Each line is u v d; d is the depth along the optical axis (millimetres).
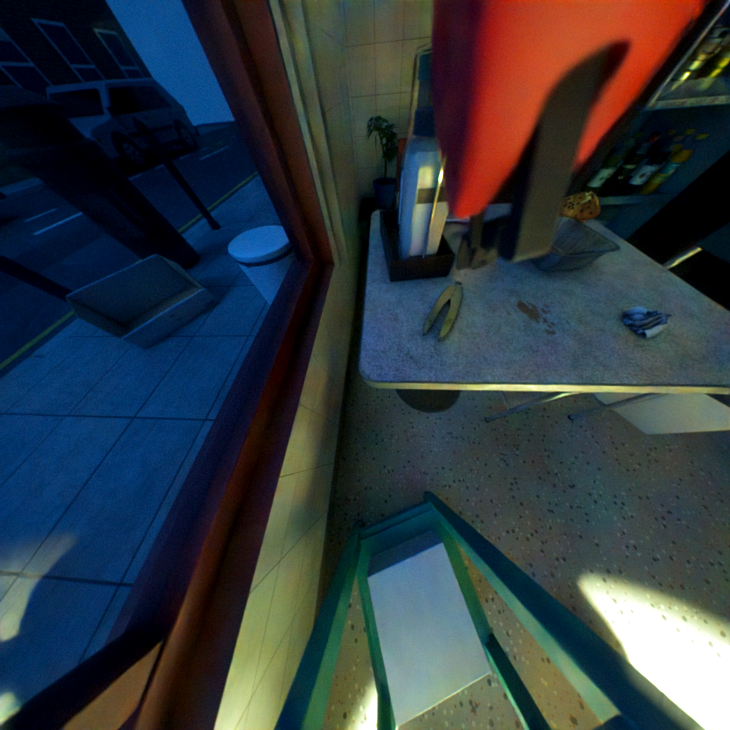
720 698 473
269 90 380
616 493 704
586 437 813
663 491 699
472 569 618
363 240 1743
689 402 654
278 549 342
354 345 1167
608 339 254
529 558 625
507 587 233
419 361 252
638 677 132
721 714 461
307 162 474
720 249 451
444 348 262
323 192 534
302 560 444
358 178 1345
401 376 242
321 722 199
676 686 485
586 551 626
